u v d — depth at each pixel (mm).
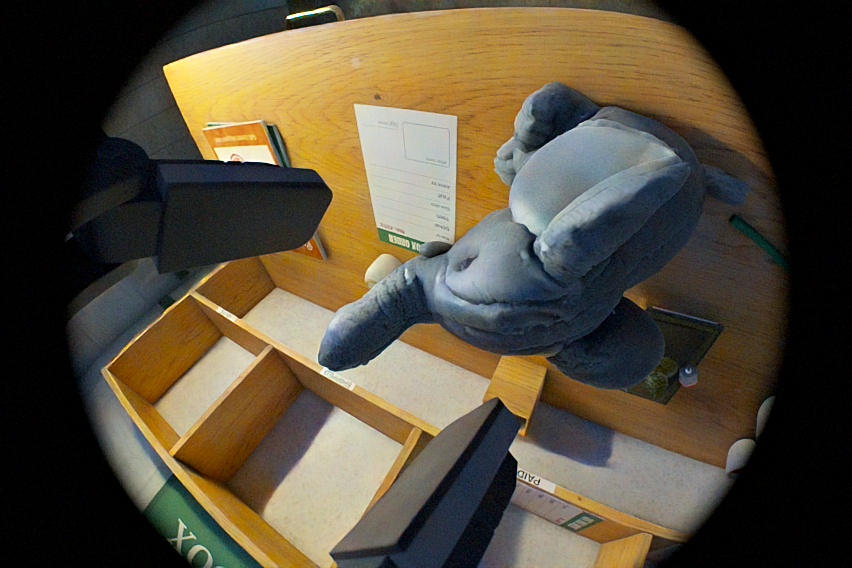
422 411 630
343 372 710
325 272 712
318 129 435
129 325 879
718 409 400
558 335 175
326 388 580
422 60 303
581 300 168
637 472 505
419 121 351
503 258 171
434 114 336
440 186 397
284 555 391
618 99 244
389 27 294
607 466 520
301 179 70
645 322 209
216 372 735
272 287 922
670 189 127
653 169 131
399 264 540
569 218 144
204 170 53
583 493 496
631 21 201
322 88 384
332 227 579
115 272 51
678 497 462
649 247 189
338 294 755
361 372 706
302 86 396
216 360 761
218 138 548
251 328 612
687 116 224
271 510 516
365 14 989
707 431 439
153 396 677
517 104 289
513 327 169
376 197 468
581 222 141
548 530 464
